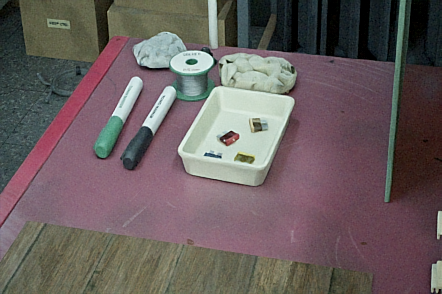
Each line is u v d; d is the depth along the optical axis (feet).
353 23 8.381
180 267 2.335
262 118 2.944
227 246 2.409
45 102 9.006
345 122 2.926
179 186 2.652
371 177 2.659
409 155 2.751
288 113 2.824
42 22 9.721
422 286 2.251
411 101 3.026
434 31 8.241
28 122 8.750
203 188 2.639
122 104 2.959
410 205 2.537
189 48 3.417
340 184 2.634
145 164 2.756
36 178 2.711
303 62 3.290
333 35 9.601
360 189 2.609
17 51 10.070
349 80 3.163
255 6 10.310
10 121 8.777
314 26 8.503
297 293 2.237
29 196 2.634
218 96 2.979
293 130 2.895
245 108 2.969
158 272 2.321
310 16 8.464
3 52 10.060
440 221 2.103
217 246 2.411
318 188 2.620
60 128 2.952
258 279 2.286
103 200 2.605
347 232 2.443
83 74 9.525
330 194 2.594
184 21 9.066
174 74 3.244
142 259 2.368
